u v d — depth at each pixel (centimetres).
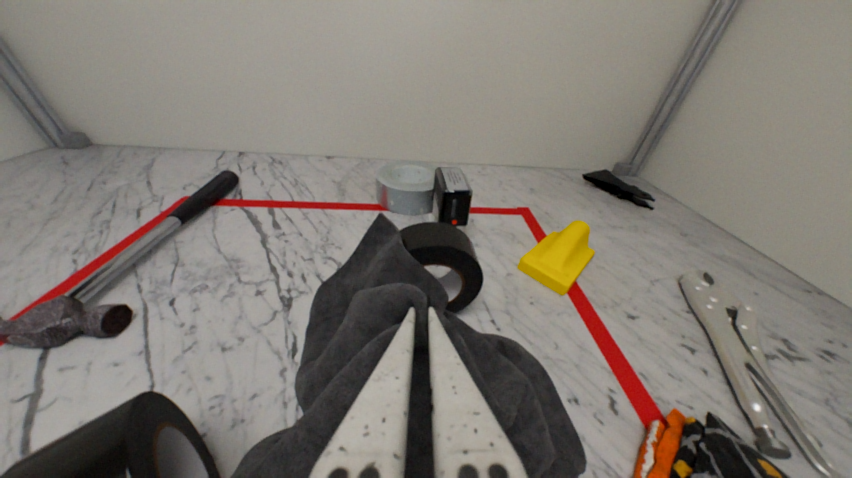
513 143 65.5
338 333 19.4
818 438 21.6
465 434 7.0
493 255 39.3
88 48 48.9
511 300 32.6
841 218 37.3
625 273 38.5
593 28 52.5
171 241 36.1
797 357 29.4
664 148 63.3
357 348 18.3
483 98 58.8
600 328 30.3
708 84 54.3
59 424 19.6
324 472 5.9
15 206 39.4
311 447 14.1
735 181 49.4
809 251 40.1
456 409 7.9
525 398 19.6
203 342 25.3
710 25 51.6
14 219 37.1
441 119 60.8
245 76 53.2
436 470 6.4
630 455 20.9
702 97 55.4
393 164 51.5
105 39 48.3
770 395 25.0
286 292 30.8
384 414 7.7
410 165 51.7
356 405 8.1
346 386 15.5
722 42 52.0
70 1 45.1
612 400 24.1
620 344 28.9
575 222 39.3
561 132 64.6
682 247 45.1
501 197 54.4
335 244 38.4
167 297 29.0
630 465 20.4
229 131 59.2
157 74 52.0
